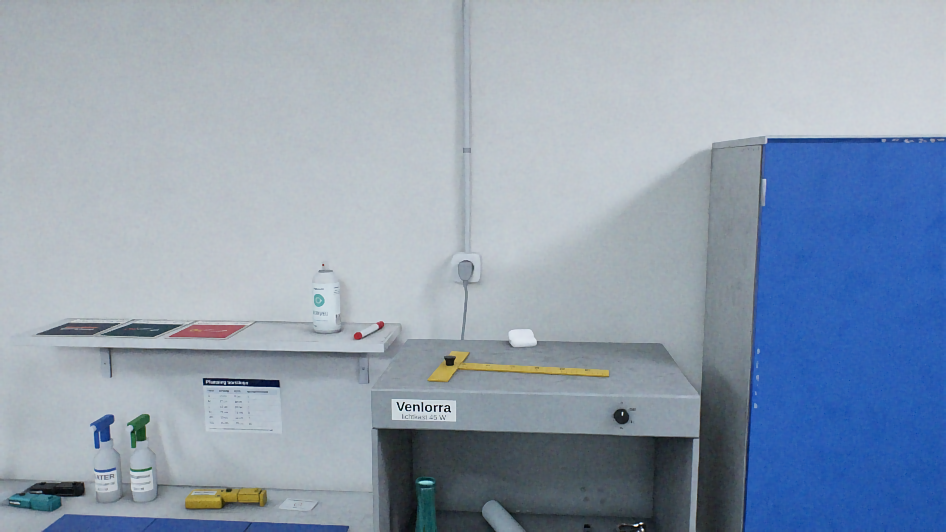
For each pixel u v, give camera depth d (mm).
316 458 1944
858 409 1381
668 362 1526
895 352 1360
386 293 1864
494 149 1789
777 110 1717
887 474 1394
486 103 1775
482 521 1737
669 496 1533
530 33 1743
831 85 1699
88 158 1884
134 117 1858
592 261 1806
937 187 1313
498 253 1824
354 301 1874
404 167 1814
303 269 1874
